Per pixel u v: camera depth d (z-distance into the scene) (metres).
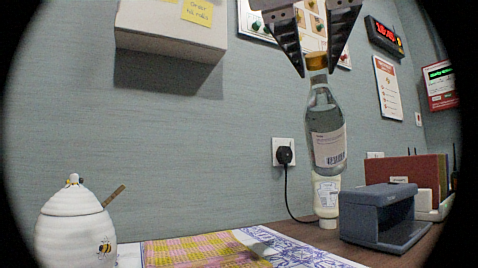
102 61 0.440
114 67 0.450
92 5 0.442
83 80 0.418
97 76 0.432
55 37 0.399
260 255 0.345
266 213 0.569
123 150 0.437
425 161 0.453
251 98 0.602
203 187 0.502
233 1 0.627
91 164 0.405
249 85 0.606
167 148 0.478
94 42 0.437
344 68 0.831
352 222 0.365
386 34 1.014
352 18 0.195
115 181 0.421
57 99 0.391
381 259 0.288
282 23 0.234
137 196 0.436
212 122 0.537
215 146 0.531
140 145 0.453
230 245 0.358
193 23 0.463
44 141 0.370
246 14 0.626
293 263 0.308
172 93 0.502
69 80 0.405
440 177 0.470
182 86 0.516
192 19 0.461
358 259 0.301
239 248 0.344
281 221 0.567
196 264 0.286
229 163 0.542
